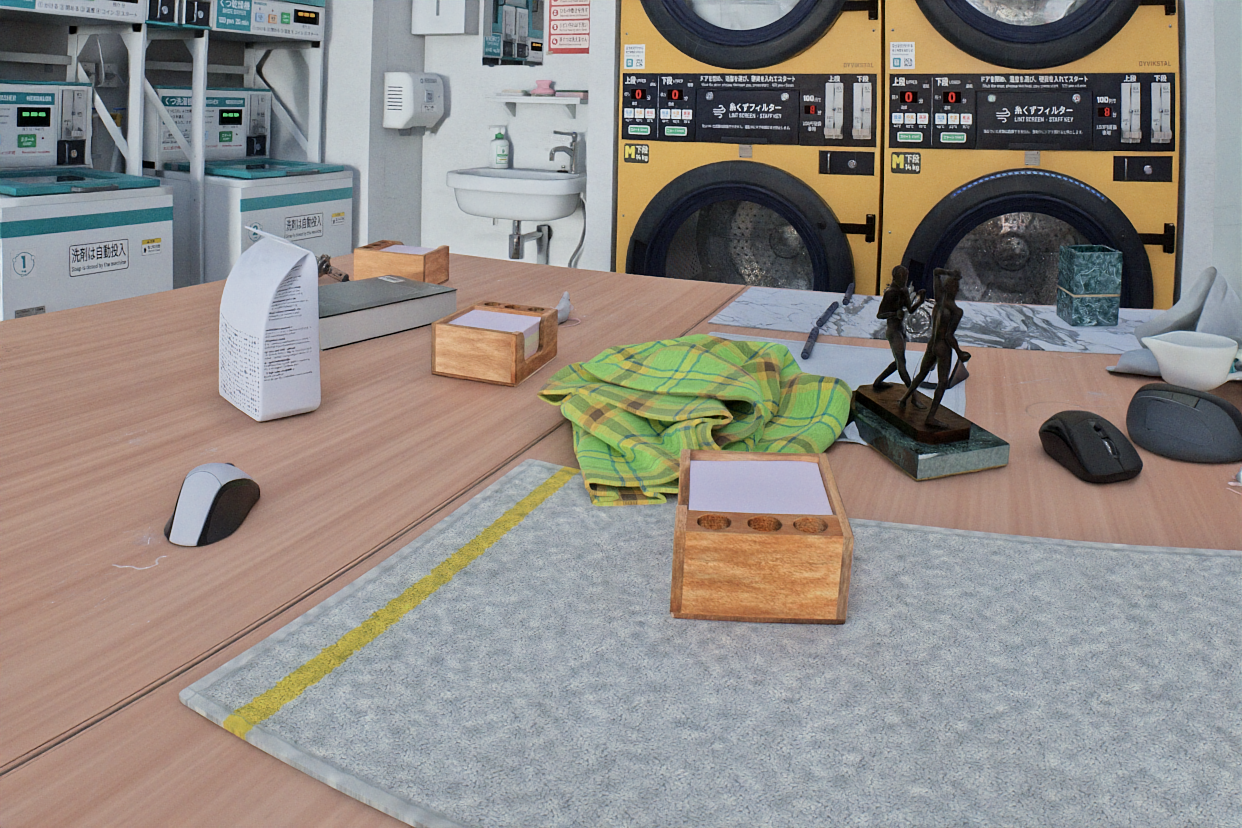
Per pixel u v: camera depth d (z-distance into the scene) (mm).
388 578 500
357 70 3257
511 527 580
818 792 311
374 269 1367
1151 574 456
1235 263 2463
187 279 2762
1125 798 277
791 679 398
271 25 3017
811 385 788
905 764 323
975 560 507
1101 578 462
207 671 390
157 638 412
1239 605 402
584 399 746
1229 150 2503
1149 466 627
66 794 283
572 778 327
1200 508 540
